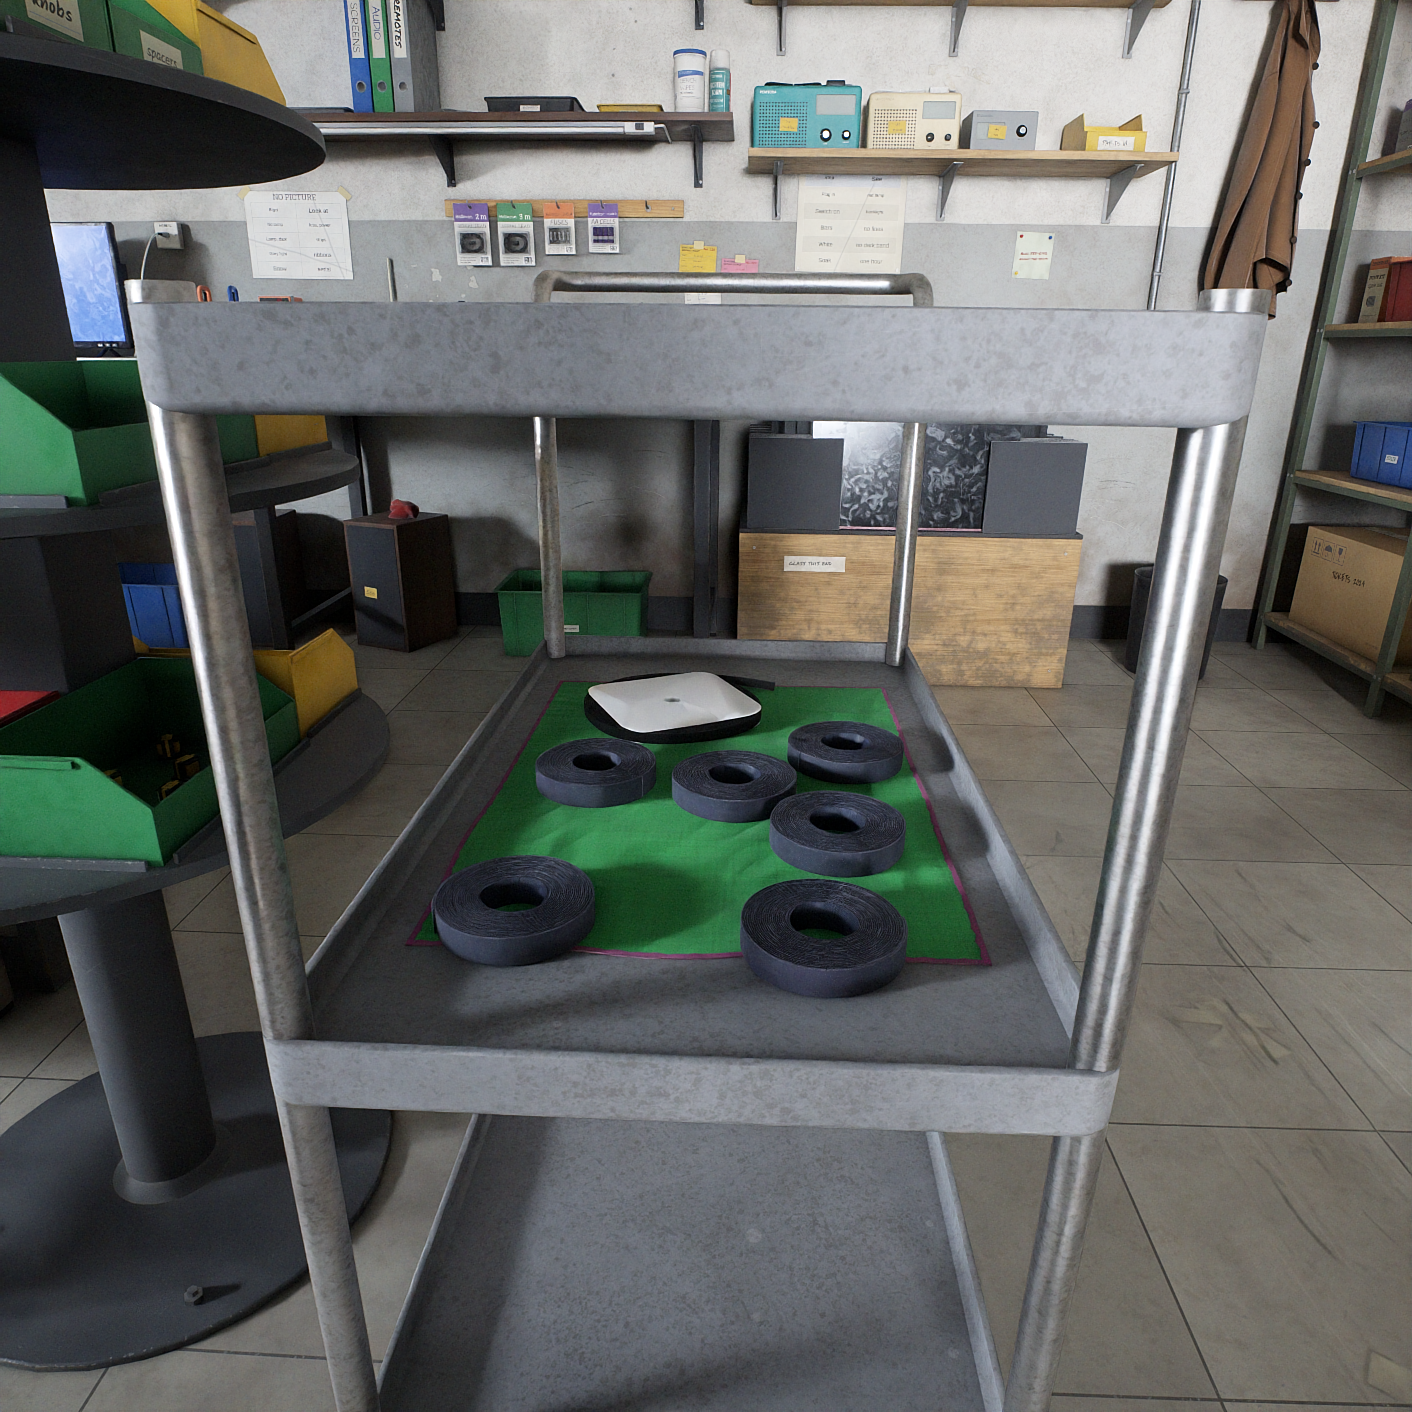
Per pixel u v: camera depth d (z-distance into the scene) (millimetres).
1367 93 2491
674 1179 875
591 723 970
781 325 360
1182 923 1552
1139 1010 1344
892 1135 927
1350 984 1402
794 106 2497
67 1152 1067
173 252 2811
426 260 2792
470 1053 487
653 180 2694
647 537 3050
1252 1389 846
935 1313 753
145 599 2833
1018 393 365
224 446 767
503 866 664
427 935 620
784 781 800
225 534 411
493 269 2793
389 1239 985
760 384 368
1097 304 2758
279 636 2509
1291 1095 1189
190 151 769
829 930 631
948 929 633
